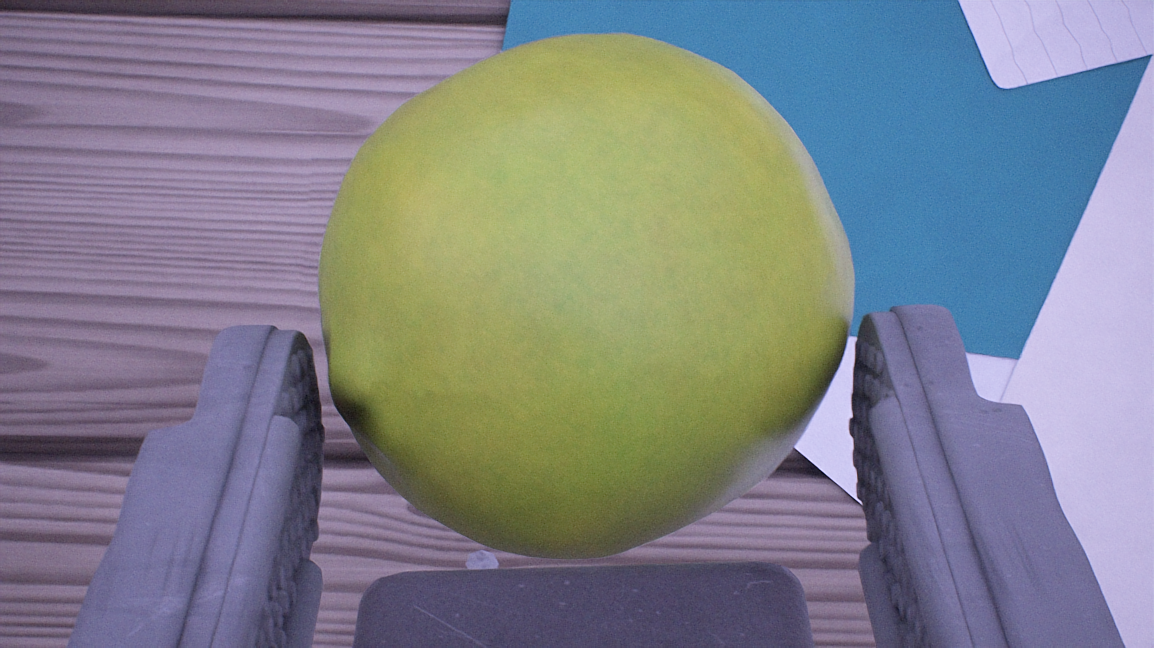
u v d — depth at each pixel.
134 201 0.361
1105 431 0.347
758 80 0.377
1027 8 0.387
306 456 0.200
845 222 0.364
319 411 0.210
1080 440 0.347
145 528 0.166
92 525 0.334
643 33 0.381
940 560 0.159
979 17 0.385
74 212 0.360
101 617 0.154
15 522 0.333
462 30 0.381
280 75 0.375
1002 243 0.364
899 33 0.383
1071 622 0.150
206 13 0.383
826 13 0.385
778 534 0.339
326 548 0.334
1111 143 0.374
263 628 0.174
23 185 0.362
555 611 0.108
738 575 0.110
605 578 0.110
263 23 0.379
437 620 0.107
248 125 0.369
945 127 0.374
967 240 0.364
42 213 0.359
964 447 0.173
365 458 0.344
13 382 0.344
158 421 0.343
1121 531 0.340
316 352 0.350
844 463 0.344
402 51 0.378
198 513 0.167
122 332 0.350
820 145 0.371
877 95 0.377
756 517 0.340
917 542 0.163
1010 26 0.385
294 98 0.372
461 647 0.105
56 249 0.356
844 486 0.342
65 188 0.362
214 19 0.379
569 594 0.109
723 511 0.340
